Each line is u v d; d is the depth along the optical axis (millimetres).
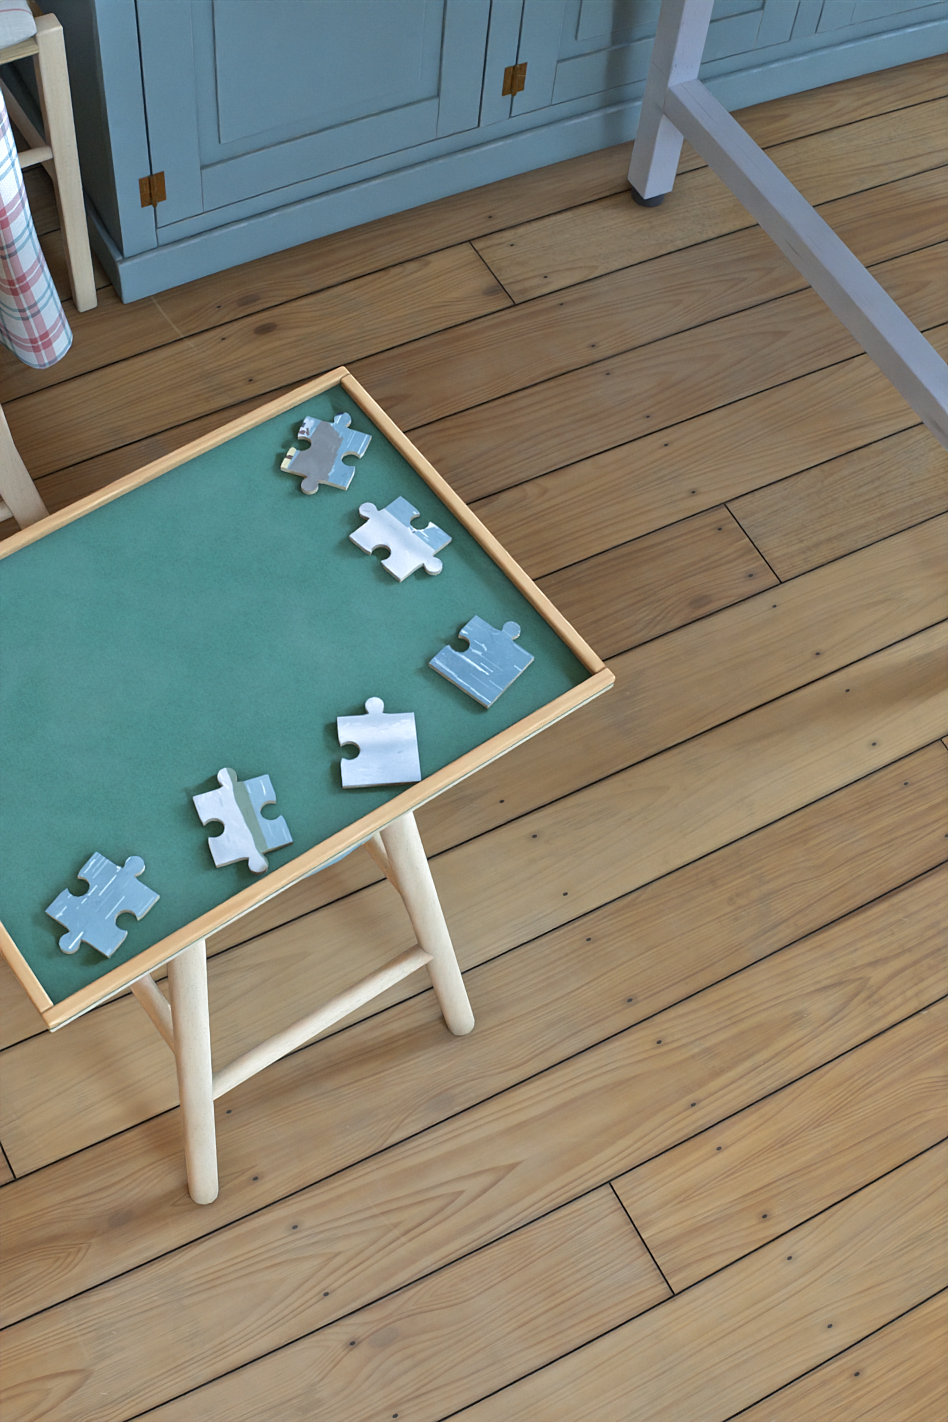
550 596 1943
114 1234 1557
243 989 1688
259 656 1150
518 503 2005
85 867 1061
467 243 2209
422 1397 1504
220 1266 1550
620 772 1839
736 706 1890
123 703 1125
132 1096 1625
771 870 1794
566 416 2075
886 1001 1729
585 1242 1587
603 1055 1681
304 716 1130
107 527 1193
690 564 1980
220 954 1704
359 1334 1529
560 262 2204
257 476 1224
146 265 2076
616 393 2099
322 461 1230
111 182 1967
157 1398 1485
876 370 2154
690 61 2050
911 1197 1628
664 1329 1550
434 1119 1637
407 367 2096
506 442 2048
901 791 1852
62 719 1116
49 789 1090
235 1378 1500
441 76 2067
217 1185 1570
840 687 1912
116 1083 1630
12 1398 1473
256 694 1136
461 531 1213
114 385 2051
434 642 1166
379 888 1753
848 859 1807
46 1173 1580
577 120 2244
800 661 1925
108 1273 1538
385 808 1093
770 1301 1569
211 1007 1676
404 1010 1690
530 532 1985
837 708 1899
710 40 2247
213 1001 1679
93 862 1064
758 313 2186
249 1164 1601
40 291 1566
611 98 2255
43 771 1096
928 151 2379
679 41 2009
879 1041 1707
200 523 1200
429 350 2112
